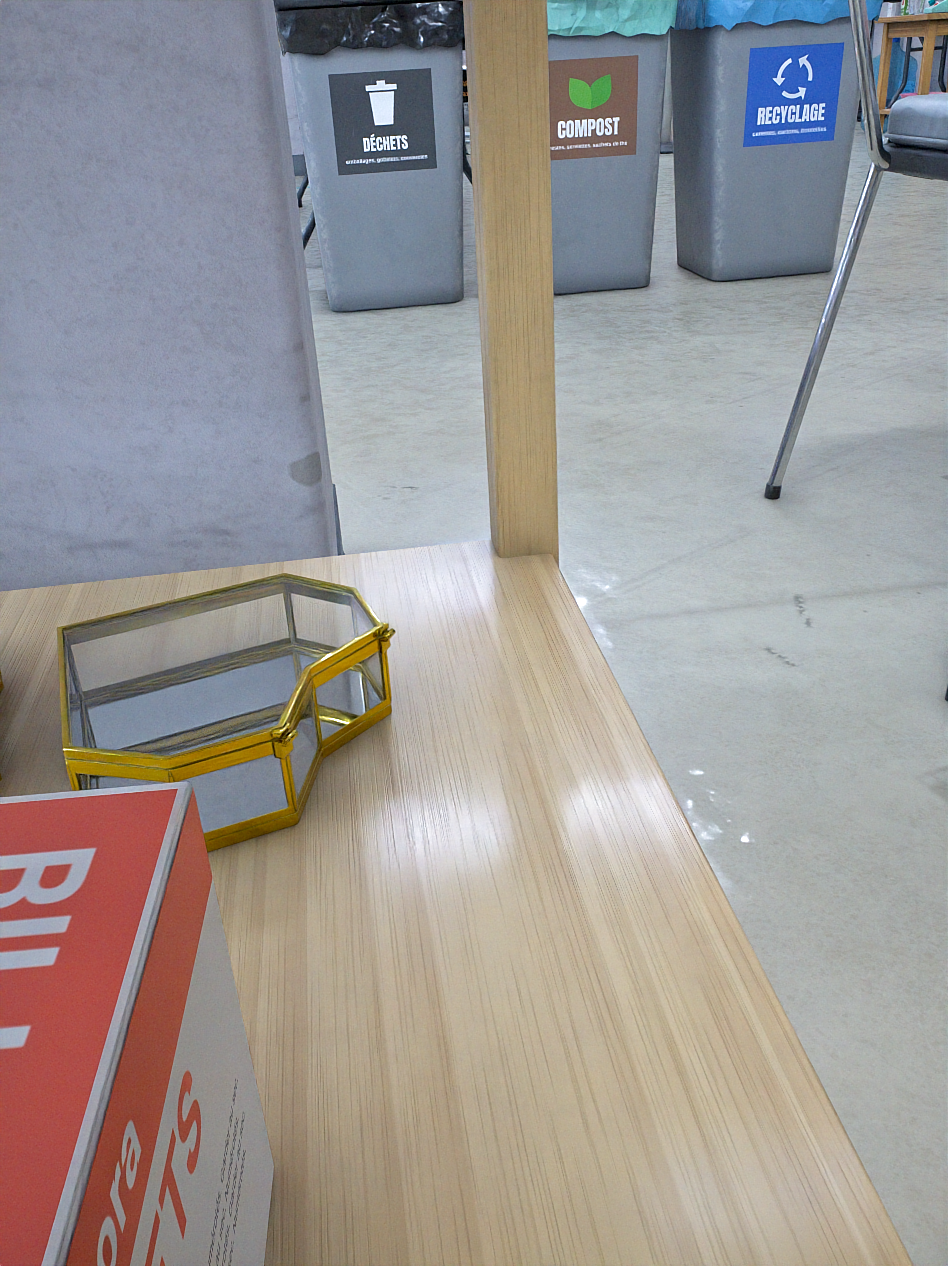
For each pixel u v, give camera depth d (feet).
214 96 2.198
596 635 3.649
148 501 2.555
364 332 7.852
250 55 2.177
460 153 8.103
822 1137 0.917
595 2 7.623
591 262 8.557
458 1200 0.884
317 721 1.419
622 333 7.402
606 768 1.399
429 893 1.209
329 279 8.397
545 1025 1.037
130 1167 0.538
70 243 2.283
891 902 2.464
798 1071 0.976
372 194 8.098
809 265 8.808
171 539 2.605
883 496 4.590
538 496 1.948
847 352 6.657
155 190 2.260
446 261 8.422
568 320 7.840
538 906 1.181
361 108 7.802
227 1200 0.738
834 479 4.794
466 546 2.050
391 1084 0.987
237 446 2.526
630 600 3.864
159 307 2.365
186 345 2.408
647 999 1.059
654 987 1.072
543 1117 0.948
